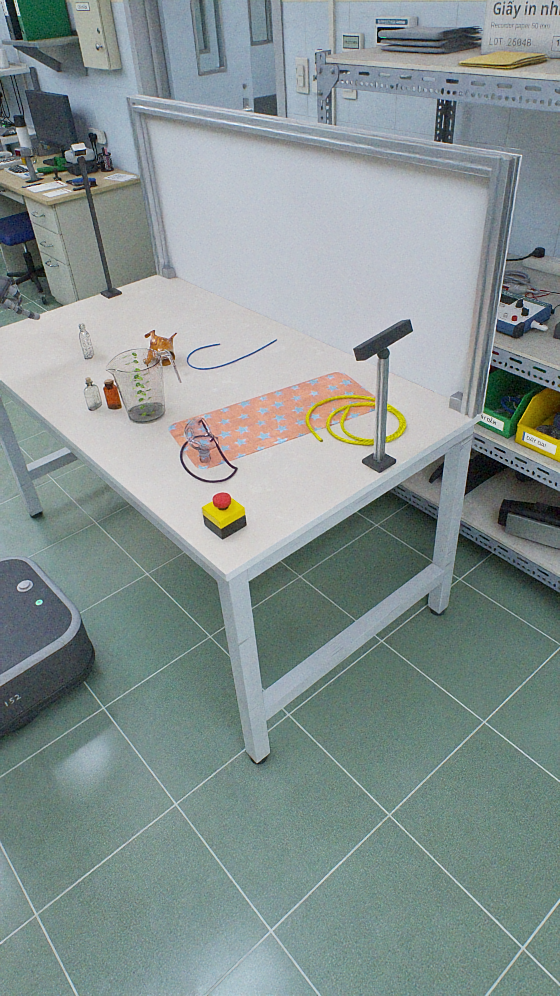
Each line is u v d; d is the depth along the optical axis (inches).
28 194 155.41
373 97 102.18
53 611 79.63
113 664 85.36
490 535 87.58
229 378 78.66
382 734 75.66
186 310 94.61
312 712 78.35
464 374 69.31
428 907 61.84
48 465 106.01
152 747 76.03
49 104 167.39
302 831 67.83
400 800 69.71
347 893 63.14
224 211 87.97
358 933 60.53
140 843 67.82
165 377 79.74
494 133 90.06
